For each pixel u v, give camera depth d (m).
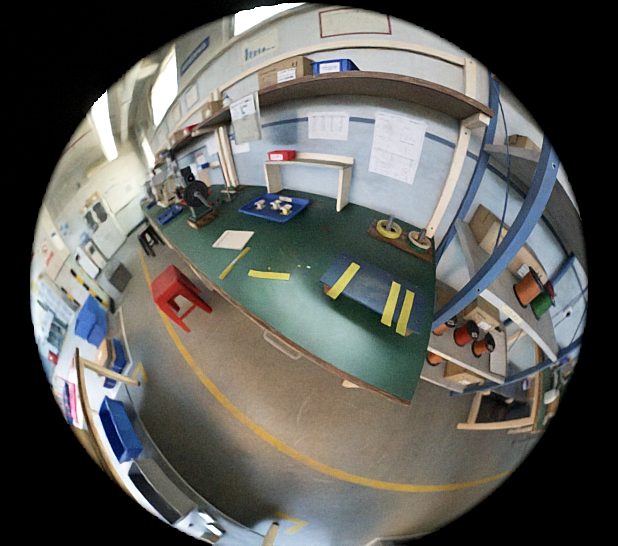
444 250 0.567
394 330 0.340
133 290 1.362
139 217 2.816
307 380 0.896
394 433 0.611
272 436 0.654
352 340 0.333
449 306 0.342
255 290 0.422
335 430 0.680
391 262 0.477
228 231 0.601
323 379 0.897
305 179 0.794
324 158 0.614
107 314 0.901
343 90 0.275
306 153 0.633
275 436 0.656
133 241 2.356
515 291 0.198
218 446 0.551
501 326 0.469
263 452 0.574
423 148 0.362
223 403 0.765
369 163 0.551
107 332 0.776
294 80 0.211
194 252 0.545
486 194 0.294
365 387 0.268
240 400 0.794
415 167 0.444
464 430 0.433
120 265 1.260
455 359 0.445
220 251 0.534
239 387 0.849
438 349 0.489
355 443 0.609
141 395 0.623
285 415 0.750
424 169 0.426
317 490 0.382
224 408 0.744
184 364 0.901
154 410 0.584
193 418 0.649
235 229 0.621
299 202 0.723
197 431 0.590
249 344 1.045
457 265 0.600
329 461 0.539
